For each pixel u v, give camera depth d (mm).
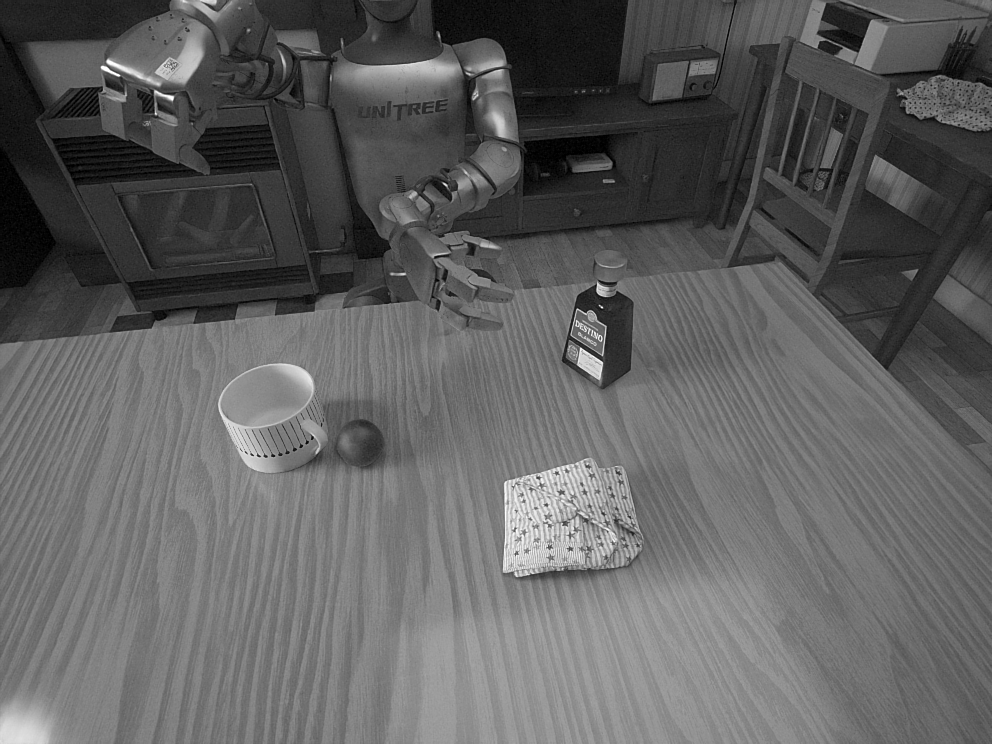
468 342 884
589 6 2199
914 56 1954
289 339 893
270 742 500
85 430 761
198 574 613
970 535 639
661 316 927
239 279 2185
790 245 1844
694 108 2441
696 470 705
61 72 1994
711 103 2482
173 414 781
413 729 506
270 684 534
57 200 2218
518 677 536
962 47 1964
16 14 1847
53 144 1780
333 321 925
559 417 770
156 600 593
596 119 2362
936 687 528
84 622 577
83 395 809
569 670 540
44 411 787
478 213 2513
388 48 875
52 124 1742
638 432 750
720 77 2759
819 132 2854
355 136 914
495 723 509
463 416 773
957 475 697
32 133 2057
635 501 674
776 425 757
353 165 954
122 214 1950
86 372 843
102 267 2406
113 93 554
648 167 2502
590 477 649
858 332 2188
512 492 671
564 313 935
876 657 547
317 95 877
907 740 498
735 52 2695
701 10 2552
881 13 1949
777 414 771
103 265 2401
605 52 2307
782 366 839
